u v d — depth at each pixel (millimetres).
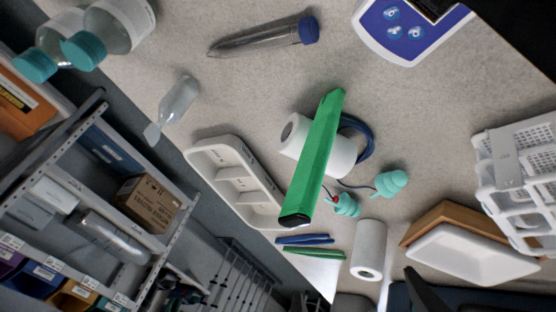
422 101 294
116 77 407
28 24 1588
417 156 346
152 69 375
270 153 424
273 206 522
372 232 449
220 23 300
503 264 385
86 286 1658
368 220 463
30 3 1477
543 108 264
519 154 257
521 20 89
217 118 405
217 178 471
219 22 299
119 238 1921
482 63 252
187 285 2411
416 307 109
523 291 482
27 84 1551
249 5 277
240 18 289
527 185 240
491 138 283
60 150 1643
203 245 2848
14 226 1785
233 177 453
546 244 297
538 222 310
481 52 246
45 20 1529
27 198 1742
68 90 1913
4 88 1478
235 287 3101
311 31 260
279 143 328
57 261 1568
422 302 97
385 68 281
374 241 440
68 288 1615
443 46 252
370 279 442
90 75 1736
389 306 565
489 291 514
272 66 318
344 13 257
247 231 2628
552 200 280
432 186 374
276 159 430
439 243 415
